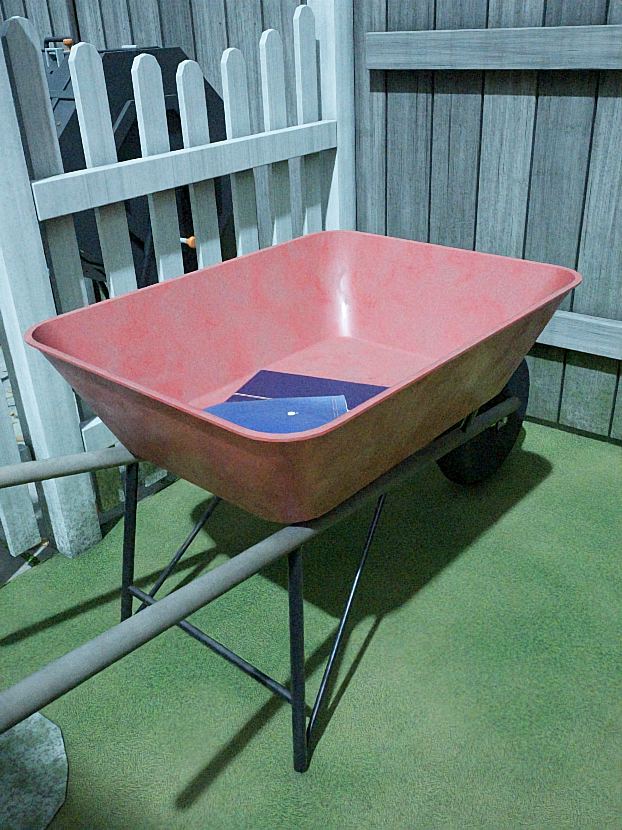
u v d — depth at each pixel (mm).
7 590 1656
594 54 1691
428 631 1493
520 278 1443
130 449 1268
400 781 1205
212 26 2351
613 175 1802
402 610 1548
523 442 2121
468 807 1161
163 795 1201
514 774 1208
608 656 1416
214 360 1479
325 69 2053
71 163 1890
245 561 993
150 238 2084
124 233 1672
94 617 1569
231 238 2650
